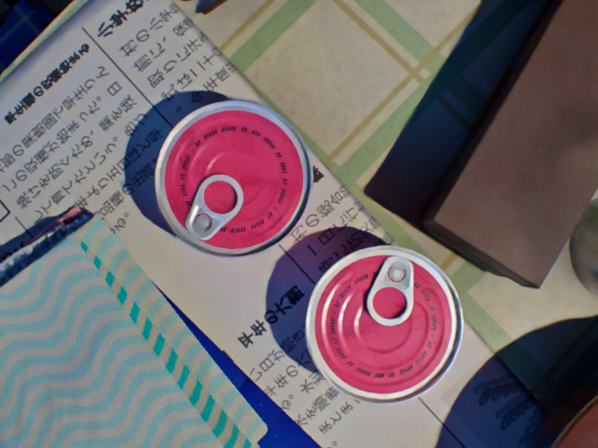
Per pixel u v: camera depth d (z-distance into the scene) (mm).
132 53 370
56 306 340
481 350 365
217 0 356
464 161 324
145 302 349
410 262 334
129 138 369
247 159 339
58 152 368
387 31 372
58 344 340
